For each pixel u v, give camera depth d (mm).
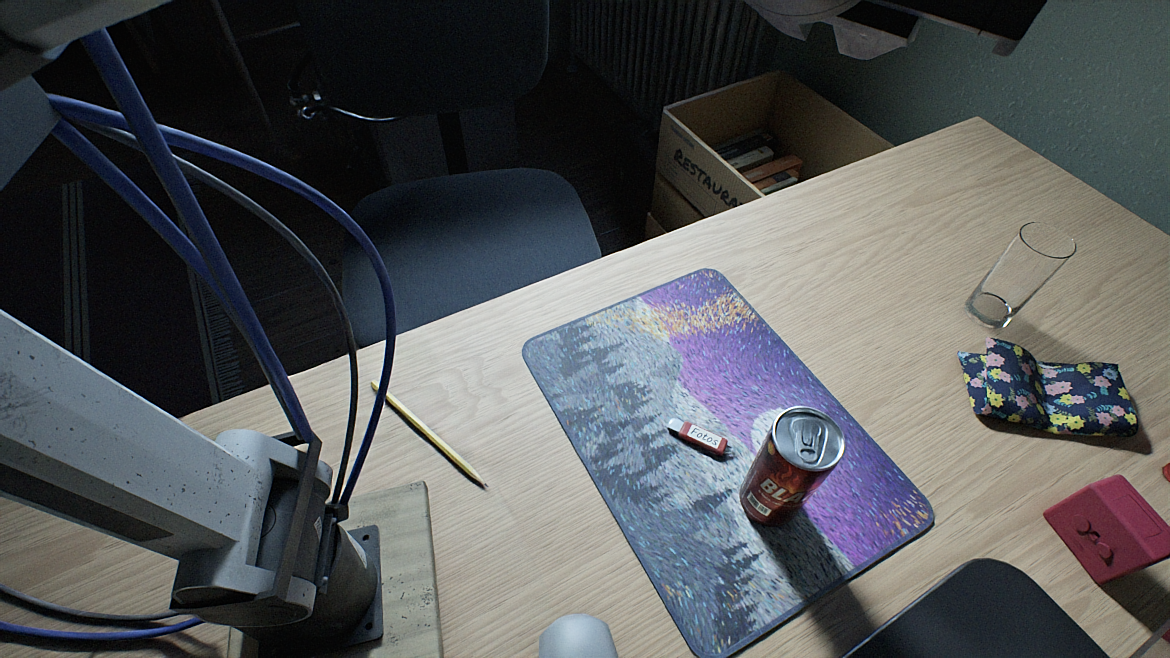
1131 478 560
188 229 227
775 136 1327
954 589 487
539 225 1104
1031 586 489
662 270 714
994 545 521
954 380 624
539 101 2253
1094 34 812
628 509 533
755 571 502
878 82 1132
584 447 570
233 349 1544
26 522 522
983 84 965
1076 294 699
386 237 1080
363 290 1006
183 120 2150
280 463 368
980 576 493
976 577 493
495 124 1812
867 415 598
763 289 698
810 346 649
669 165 1222
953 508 540
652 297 685
